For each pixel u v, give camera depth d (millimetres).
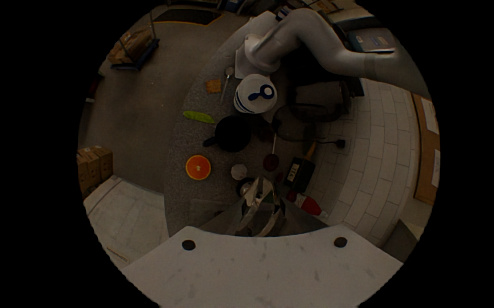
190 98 224
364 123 309
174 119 842
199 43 665
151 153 760
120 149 481
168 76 655
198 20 421
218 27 650
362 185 279
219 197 324
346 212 299
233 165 328
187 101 222
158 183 841
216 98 260
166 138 836
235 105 247
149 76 506
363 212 234
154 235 371
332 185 400
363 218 223
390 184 166
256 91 185
